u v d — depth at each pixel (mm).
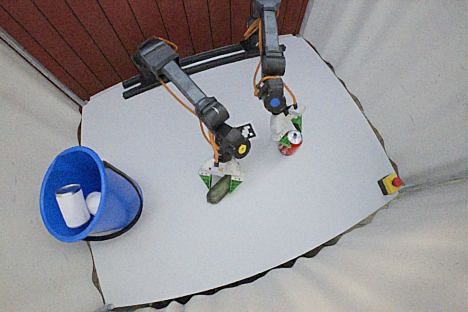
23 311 243
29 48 653
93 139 735
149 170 670
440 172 415
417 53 378
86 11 668
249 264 540
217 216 602
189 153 686
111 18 771
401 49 433
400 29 397
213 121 427
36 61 489
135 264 549
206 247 567
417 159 507
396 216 440
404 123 529
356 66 664
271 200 611
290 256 540
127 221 536
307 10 736
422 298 145
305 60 835
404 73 451
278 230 574
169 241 577
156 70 437
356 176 618
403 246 276
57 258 406
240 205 611
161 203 625
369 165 629
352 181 613
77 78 1001
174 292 513
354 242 454
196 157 679
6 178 330
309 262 469
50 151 548
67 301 370
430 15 294
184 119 738
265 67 418
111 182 438
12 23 505
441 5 256
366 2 465
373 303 189
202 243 572
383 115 613
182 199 627
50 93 578
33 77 491
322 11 686
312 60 835
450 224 236
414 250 242
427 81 382
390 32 433
